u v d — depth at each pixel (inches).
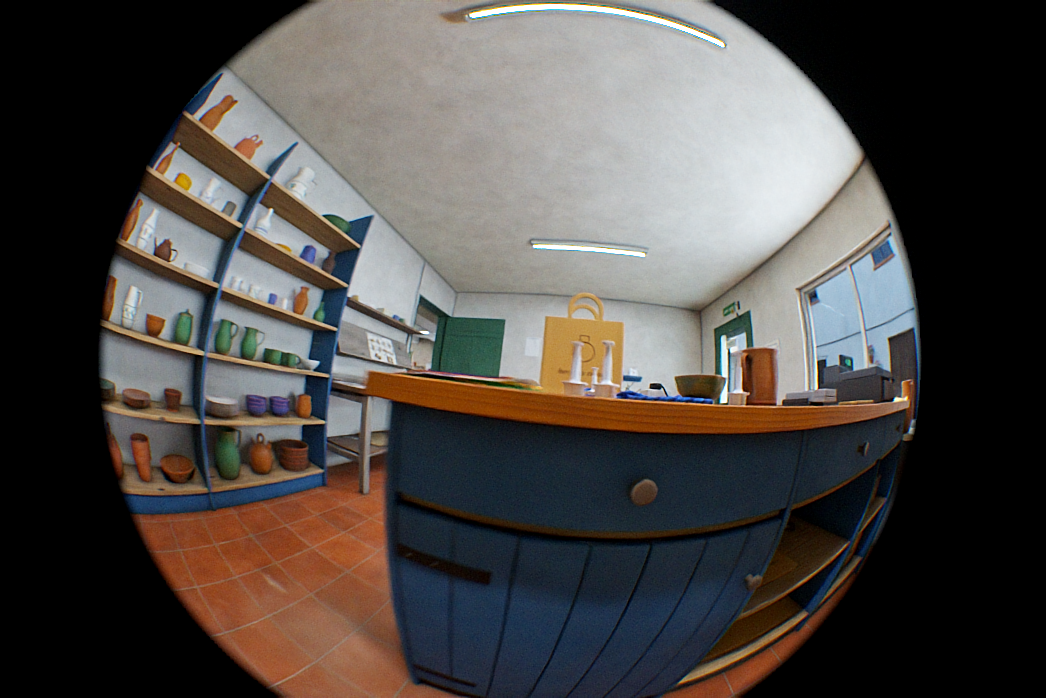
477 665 9.55
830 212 20.92
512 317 160.26
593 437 11.56
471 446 12.60
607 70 25.13
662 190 57.52
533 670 8.79
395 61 23.26
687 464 10.31
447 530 12.09
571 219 83.03
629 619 8.87
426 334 303.22
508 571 11.07
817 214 27.94
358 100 32.11
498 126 46.49
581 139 47.44
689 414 9.37
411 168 61.69
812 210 28.57
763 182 34.68
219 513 20.04
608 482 11.04
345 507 49.48
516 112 41.60
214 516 18.06
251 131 19.91
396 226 94.76
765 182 34.17
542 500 11.50
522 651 9.50
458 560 11.66
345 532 39.09
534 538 11.46
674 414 9.53
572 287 142.59
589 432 11.63
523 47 22.64
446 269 136.65
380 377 12.47
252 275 40.15
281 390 53.84
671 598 8.63
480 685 8.75
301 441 56.70
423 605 11.39
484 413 11.14
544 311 156.96
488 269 132.90
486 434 12.55
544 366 29.98
